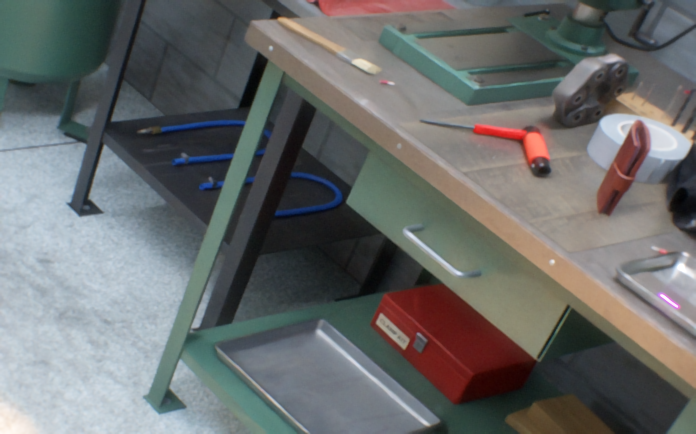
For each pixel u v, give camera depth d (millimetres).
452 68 2115
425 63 2140
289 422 2421
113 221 3135
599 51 2290
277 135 2555
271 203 2641
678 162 2007
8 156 3259
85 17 3155
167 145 3006
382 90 2068
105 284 2929
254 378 2509
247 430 2648
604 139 2016
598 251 1817
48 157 3297
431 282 2916
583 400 2728
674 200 1938
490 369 2563
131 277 2972
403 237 2065
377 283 3033
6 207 3081
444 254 2008
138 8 2809
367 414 2499
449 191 1916
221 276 2766
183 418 2633
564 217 1871
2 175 3185
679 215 1929
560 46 2280
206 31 3405
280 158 2564
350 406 2507
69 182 3227
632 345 1775
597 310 1761
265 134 3139
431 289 2741
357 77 2085
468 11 2416
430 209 2012
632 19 2477
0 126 3337
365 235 2890
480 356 2590
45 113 3466
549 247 1802
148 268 3015
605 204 1895
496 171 1935
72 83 3329
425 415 2517
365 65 2109
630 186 1869
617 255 1821
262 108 2236
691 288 1791
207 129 3107
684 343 1679
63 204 3145
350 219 2929
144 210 3204
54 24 3134
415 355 2647
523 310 1914
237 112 3208
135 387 2675
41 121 3429
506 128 2058
